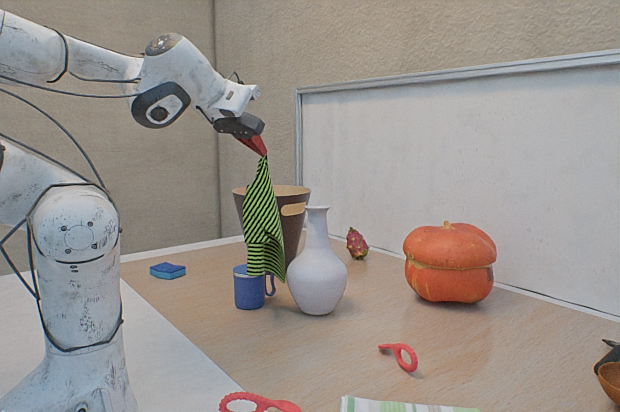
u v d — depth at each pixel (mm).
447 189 1492
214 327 1060
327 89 1868
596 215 1150
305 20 2224
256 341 991
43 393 644
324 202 2015
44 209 583
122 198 2754
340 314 1133
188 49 808
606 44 1215
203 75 839
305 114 2057
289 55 2356
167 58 790
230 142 2959
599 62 1079
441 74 1436
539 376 851
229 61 2870
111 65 863
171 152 2911
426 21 1664
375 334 1024
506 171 1321
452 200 1482
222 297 1247
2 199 610
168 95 816
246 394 714
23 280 681
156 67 798
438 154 1503
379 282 1367
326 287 1075
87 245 579
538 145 1247
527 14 1372
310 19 2193
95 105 2600
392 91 1642
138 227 2834
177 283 1360
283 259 1106
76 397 653
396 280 1385
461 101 1420
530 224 1286
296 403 768
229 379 844
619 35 1189
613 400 738
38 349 959
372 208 1775
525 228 1298
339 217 1944
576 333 1028
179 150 2943
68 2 2458
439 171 1506
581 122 1154
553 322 1086
